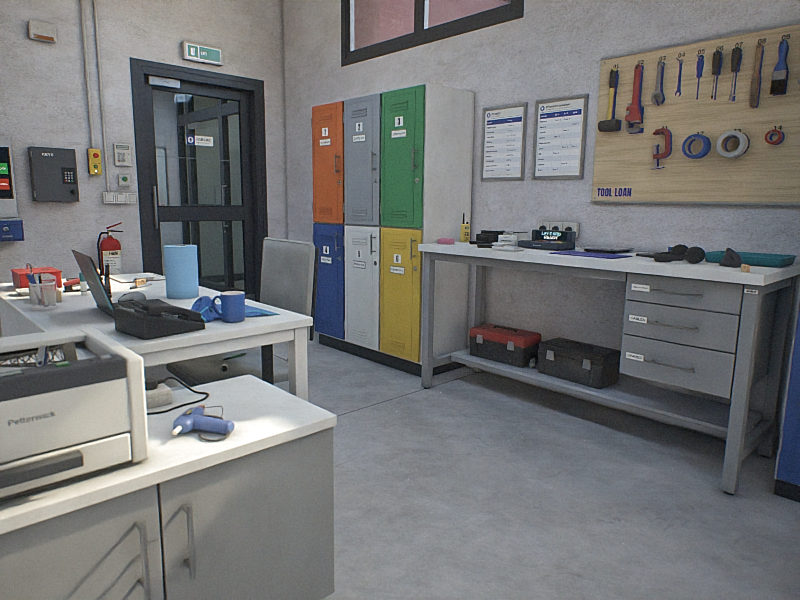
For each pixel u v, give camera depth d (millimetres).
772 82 2421
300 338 1956
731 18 2560
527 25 3331
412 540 1915
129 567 1134
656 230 2904
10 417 991
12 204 3906
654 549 1882
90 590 1088
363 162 3824
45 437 1033
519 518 2057
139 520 1136
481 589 1676
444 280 3690
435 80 3904
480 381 3630
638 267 2379
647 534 1967
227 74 4897
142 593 1160
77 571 1067
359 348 4154
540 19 3265
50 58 4005
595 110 3078
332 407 3139
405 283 3642
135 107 4424
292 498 1394
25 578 1007
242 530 1306
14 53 3860
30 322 1873
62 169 4056
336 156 3991
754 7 2491
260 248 5340
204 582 1256
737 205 2620
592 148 3113
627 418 3033
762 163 2514
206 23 4725
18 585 1001
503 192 3582
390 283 3750
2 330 2605
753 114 2520
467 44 3669
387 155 3641
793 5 2388
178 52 4600
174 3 4530
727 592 1677
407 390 3439
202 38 4718
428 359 3429
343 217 4060
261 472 1321
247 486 1300
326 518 1479
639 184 2926
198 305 2020
